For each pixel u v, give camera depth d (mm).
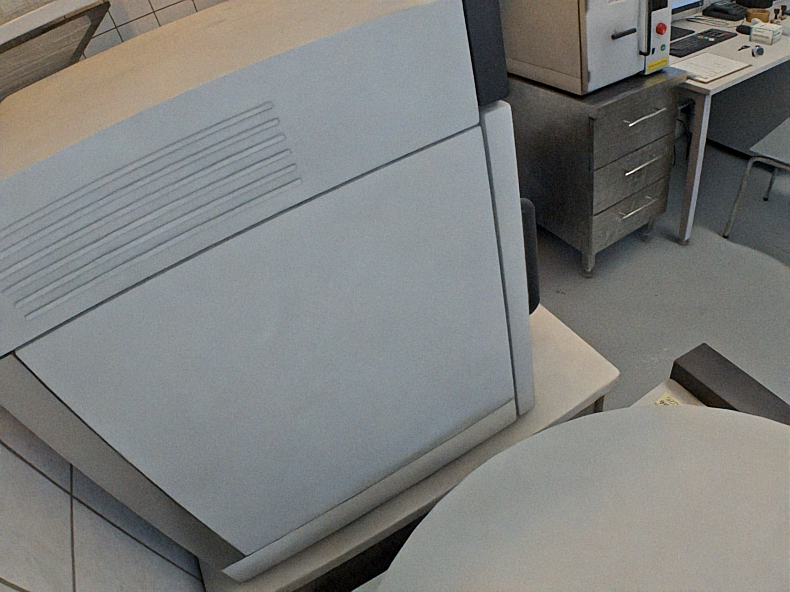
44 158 239
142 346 327
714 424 463
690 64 1782
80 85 391
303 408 437
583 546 393
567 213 1958
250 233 326
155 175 273
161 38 479
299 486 493
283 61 278
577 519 413
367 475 541
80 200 259
